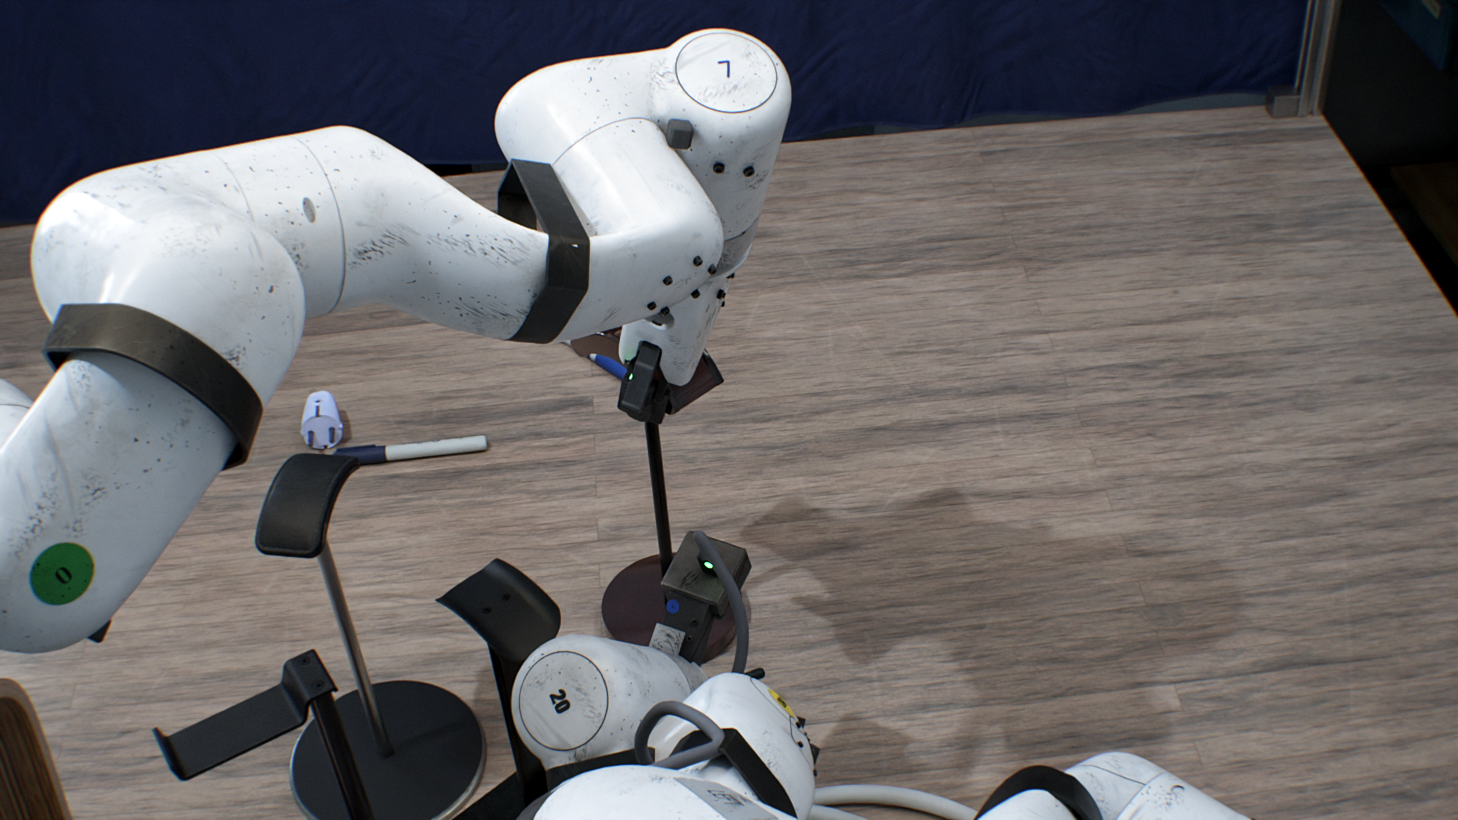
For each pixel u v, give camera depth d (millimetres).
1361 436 1419
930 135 1818
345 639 1125
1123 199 1707
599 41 1741
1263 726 1195
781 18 1729
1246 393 1470
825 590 1325
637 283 812
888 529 1371
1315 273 1596
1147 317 1559
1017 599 1305
